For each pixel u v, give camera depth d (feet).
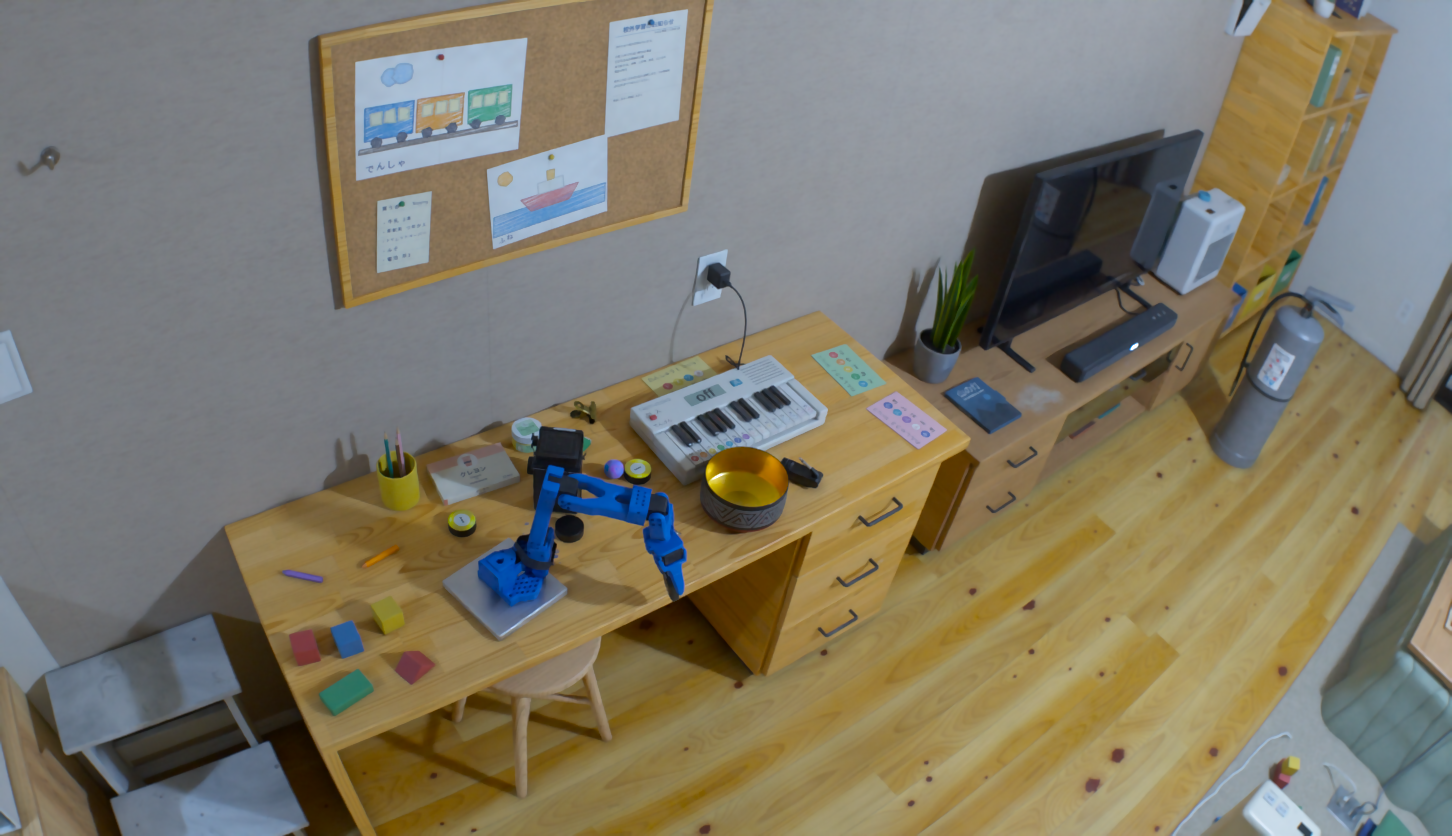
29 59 3.048
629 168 5.409
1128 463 9.945
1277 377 9.253
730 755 6.902
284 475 5.224
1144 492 9.604
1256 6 8.734
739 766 6.832
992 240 8.457
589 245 5.641
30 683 4.753
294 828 5.167
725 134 5.750
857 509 6.333
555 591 5.066
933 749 7.063
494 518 5.479
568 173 5.166
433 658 4.686
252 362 4.661
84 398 4.100
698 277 6.358
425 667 4.578
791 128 6.055
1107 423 10.045
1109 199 8.260
